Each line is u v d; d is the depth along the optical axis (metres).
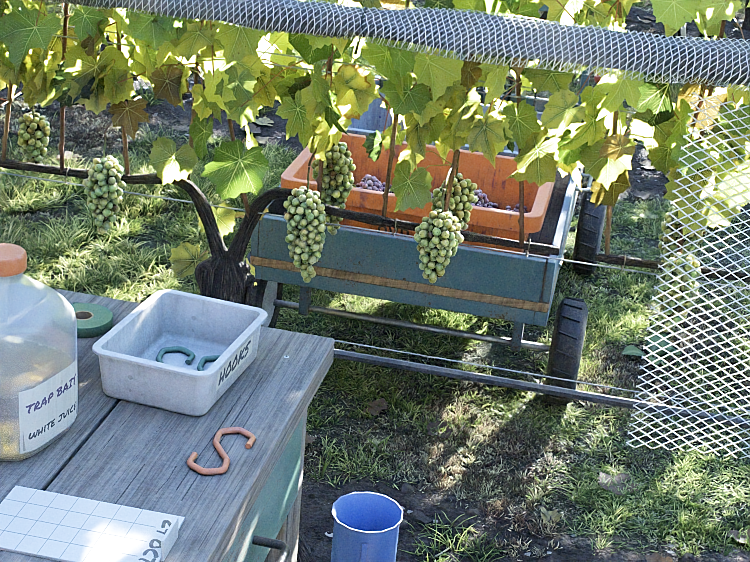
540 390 2.425
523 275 2.933
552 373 3.149
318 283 3.049
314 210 2.196
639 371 3.455
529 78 2.057
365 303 3.697
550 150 2.134
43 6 2.223
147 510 1.261
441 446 3.029
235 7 1.915
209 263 2.365
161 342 1.575
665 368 3.468
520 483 2.919
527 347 3.270
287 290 3.736
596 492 2.910
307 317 3.595
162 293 1.571
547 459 3.038
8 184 4.272
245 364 1.526
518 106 2.100
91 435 1.383
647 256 4.223
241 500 1.296
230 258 2.368
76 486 1.294
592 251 3.903
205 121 2.231
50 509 1.250
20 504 1.253
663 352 3.535
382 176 3.354
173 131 4.945
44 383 1.308
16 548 1.191
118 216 4.096
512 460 3.015
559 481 2.954
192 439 1.391
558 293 3.883
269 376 1.530
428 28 1.867
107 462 1.337
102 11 2.172
